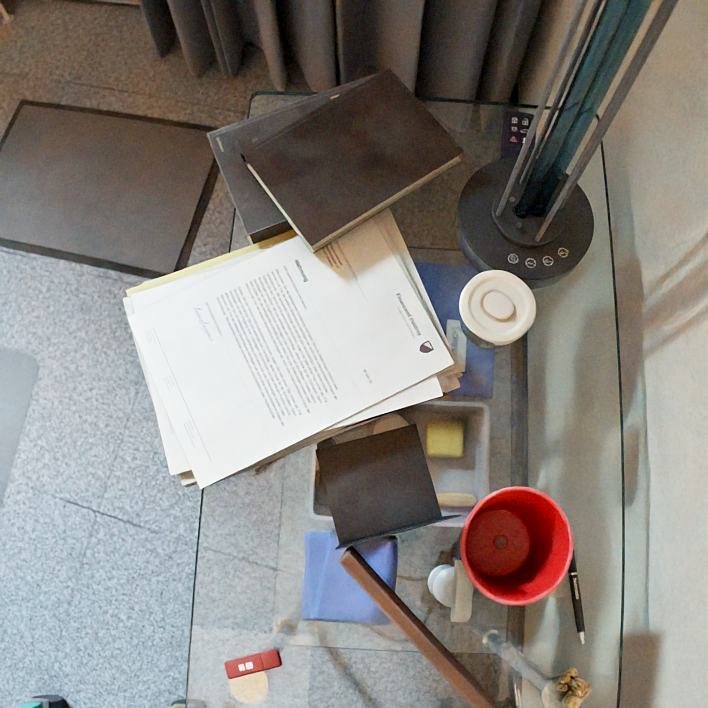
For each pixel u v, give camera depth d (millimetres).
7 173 1510
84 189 1492
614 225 854
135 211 1473
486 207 729
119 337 1397
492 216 718
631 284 789
